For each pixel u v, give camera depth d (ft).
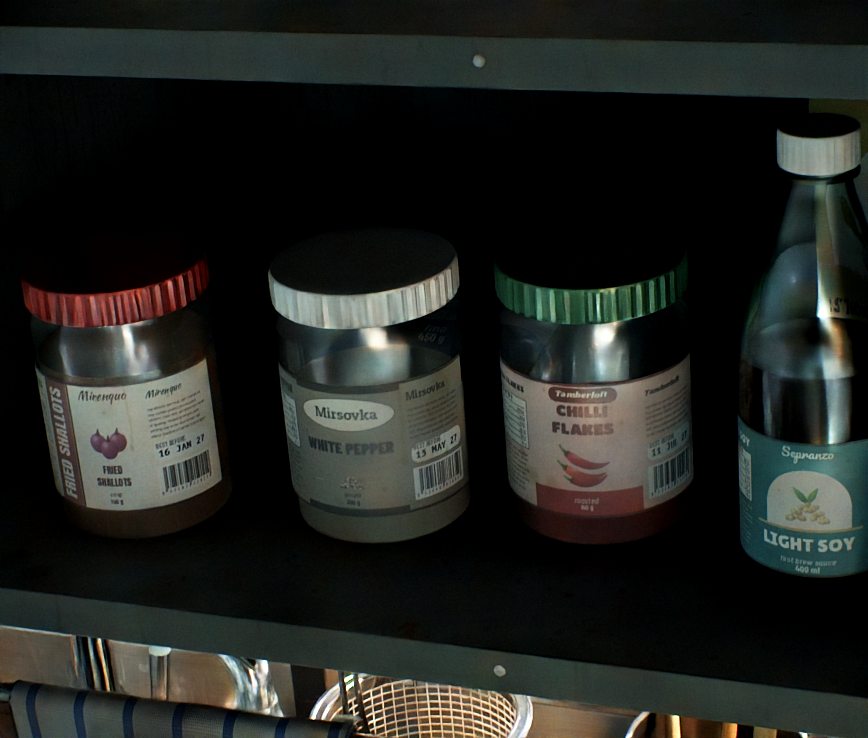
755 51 2.499
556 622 2.935
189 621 3.046
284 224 4.462
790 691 2.742
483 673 2.902
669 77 2.549
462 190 4.363
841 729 2.739
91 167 3.731
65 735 3.246
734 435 3.409
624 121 4.176
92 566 3.185
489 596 3.013
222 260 4.249
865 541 2.820
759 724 2.780
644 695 2.824
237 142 4.272
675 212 4.219
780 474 2.793
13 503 3.394
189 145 4.076
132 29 2.780
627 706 2.841
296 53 2.710
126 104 3.832
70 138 3.656
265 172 4.407
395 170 4.398
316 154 4.447
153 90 3.924
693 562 3.054
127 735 3.199
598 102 4.178
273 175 4.445
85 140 3.705
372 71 2.683
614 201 4.255
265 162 4.404
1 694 3.270
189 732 3.153
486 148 4.305
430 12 2.764
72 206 3.680
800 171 2.668
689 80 2.542
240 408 3.651
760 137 4.092
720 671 2.791
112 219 3.816
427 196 4.397
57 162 3.622
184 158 4.061
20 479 3.471
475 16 2.728
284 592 3.069
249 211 4.349
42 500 3.396
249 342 3.909
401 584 3.063
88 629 3.120
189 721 3.148
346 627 2.968
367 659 2.962
